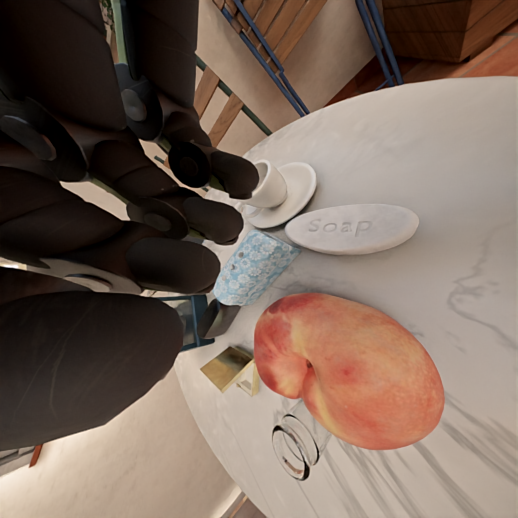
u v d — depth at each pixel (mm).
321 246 130
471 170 98
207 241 323
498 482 71
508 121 92
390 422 52
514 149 88
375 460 99
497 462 72
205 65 452
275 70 749
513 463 70
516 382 73
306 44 777
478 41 580
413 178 117
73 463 585
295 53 798
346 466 108
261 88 899
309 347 72
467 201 96
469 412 80
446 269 96
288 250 158
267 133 567
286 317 85
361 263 129
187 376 282
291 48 694
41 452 560
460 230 96
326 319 78
